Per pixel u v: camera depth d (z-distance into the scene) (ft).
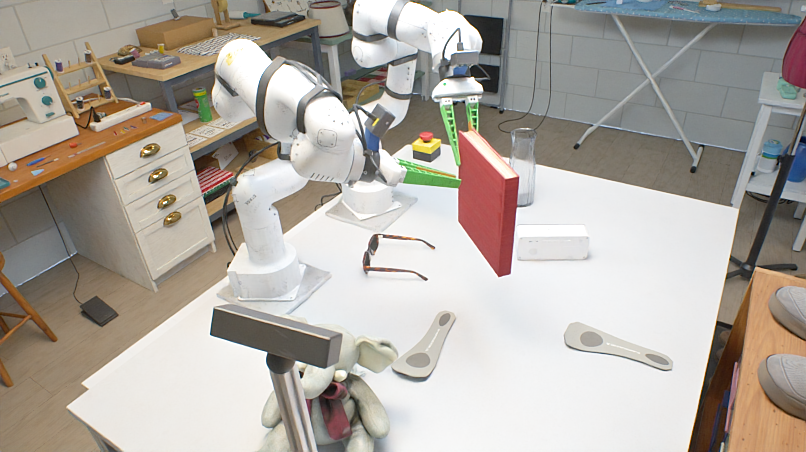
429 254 4.381
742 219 9.270
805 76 5.895
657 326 3.594
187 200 8.320
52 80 6.952
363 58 4.009
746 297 3.870
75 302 8.202
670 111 10.834
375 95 12.869
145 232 7.825
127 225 7.664
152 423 3.122
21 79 6.627
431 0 13.502
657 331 3.556
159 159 7.712
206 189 9.380
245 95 2.888
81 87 7.921
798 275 6.169
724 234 4.426
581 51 12.190
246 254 3.996
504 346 3.512
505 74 13.149
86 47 8.008
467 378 3.307
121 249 8.198
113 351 7.303
